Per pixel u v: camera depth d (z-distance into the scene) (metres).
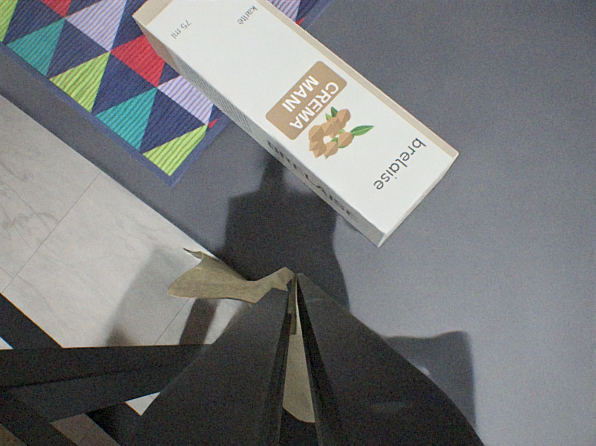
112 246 1.072
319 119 0.218
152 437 0.076
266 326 0.109
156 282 1.045
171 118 0.263
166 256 1.056
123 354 0.469
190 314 1.023
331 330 0.107
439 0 0.267
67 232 1.089
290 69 0.224
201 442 0.075
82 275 1.064
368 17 0.269
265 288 0.129
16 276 1.077
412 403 0.083
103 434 0.986
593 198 0.236
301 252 0.244
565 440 0.215
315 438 0.808
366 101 0.218
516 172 0.243
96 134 0.269
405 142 0.213
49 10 0.286
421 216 0.242
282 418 0.820
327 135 0.216
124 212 1.087
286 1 0.273
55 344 1.035
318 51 0.225
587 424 0.215
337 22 0.270
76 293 1.056
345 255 0.241
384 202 0.209
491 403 0.221
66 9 0.285
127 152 0.265
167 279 1.044
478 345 0.226
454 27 0.263
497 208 0.240
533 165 0.243
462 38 0.261
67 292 1.058
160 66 0.271
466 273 0.234
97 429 0.989
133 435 0.076
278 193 0.252
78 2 0.285
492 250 0.235
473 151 0.247
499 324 0.228
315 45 0.226
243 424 0.079
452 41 0.261
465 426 0.077
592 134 0.243
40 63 0.279
